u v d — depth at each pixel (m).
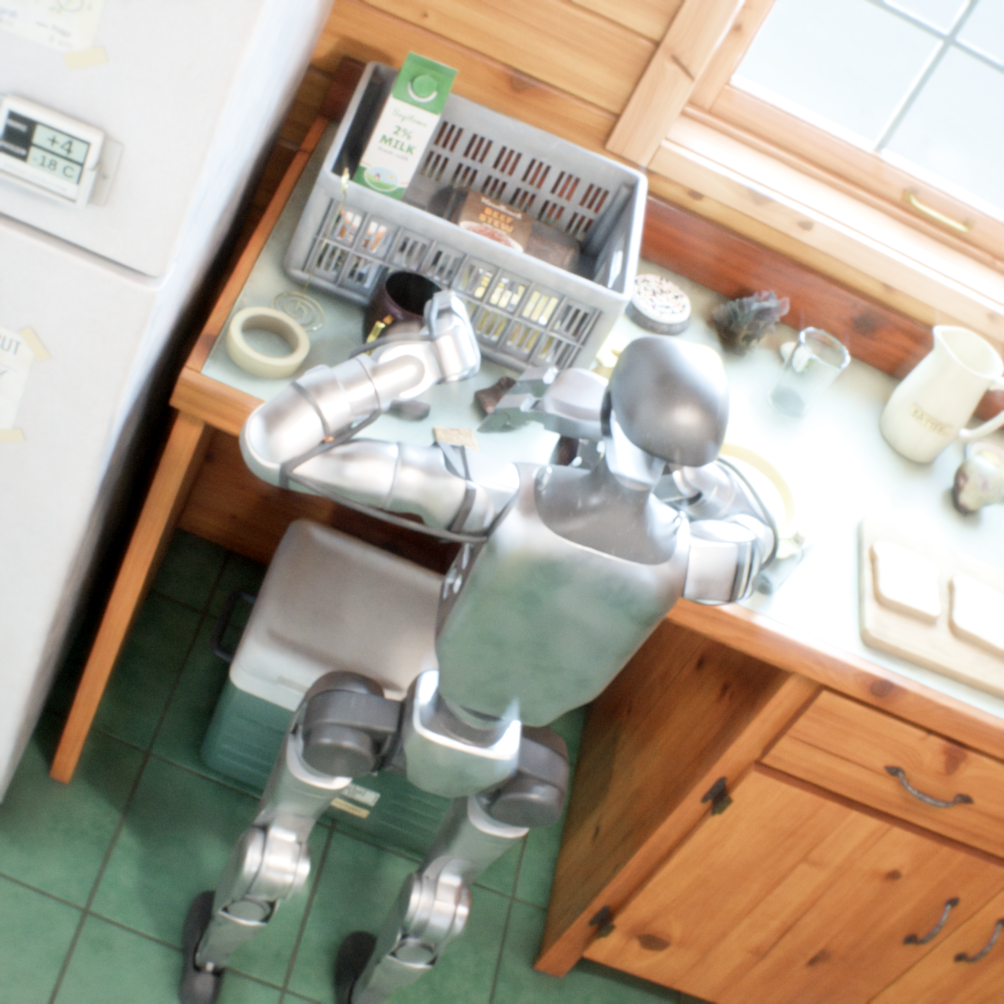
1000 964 2.409
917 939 2.396
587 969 2.677
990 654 2.112
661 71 2.225
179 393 1.926
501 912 2.691
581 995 2.639
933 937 2.337
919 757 2.133
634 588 1.672
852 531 2.198
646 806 2.467
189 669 2.776
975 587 2.169
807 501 2.171
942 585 2.167
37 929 2.350
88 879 2.441
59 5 1.449
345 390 1.628
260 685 2.478
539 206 2.305
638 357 1.576
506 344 2.118
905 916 2.362
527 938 2.676
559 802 1.991
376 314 1.993
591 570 1.659
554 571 1.659
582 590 1.673
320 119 2.359
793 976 2.506
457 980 2.572
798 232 2.353
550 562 1.652
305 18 1.888
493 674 1.781
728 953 2.491
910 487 2.317
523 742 1.984
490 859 2.143
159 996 2.357
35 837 2.451
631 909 2.454
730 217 2.380
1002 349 2.438
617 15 2.203
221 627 2.604
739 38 2.298
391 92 2.111
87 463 1.821
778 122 2.375
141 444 2.346
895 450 2.362
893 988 2.490
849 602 2.100
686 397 1.537
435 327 1.659
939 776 2.151
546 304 2.066
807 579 2.097
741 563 1.725
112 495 2.204
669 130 2.304
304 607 2.526
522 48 2.262
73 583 2.157
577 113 2.314
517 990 2.601
